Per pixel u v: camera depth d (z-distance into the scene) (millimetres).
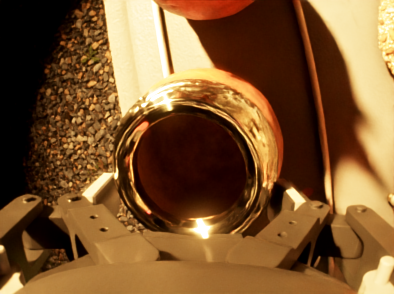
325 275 64
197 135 205
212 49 221
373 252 77
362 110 209
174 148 201
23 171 1209
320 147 222
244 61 219
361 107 209
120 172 130
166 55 224
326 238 102
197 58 225
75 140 1106
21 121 1152
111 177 139
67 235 101
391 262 63
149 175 177
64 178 1170
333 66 207
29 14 1029
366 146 215
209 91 119
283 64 214
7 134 1191
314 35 204
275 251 62
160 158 192
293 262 68
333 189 227
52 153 1146
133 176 134
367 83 204
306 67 211
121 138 125
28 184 1221
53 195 1206
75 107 1081
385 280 64
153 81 235
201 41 221
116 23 229
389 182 217
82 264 66
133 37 230
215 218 135
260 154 116
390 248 71
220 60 222
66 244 101
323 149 217
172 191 185
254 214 124
